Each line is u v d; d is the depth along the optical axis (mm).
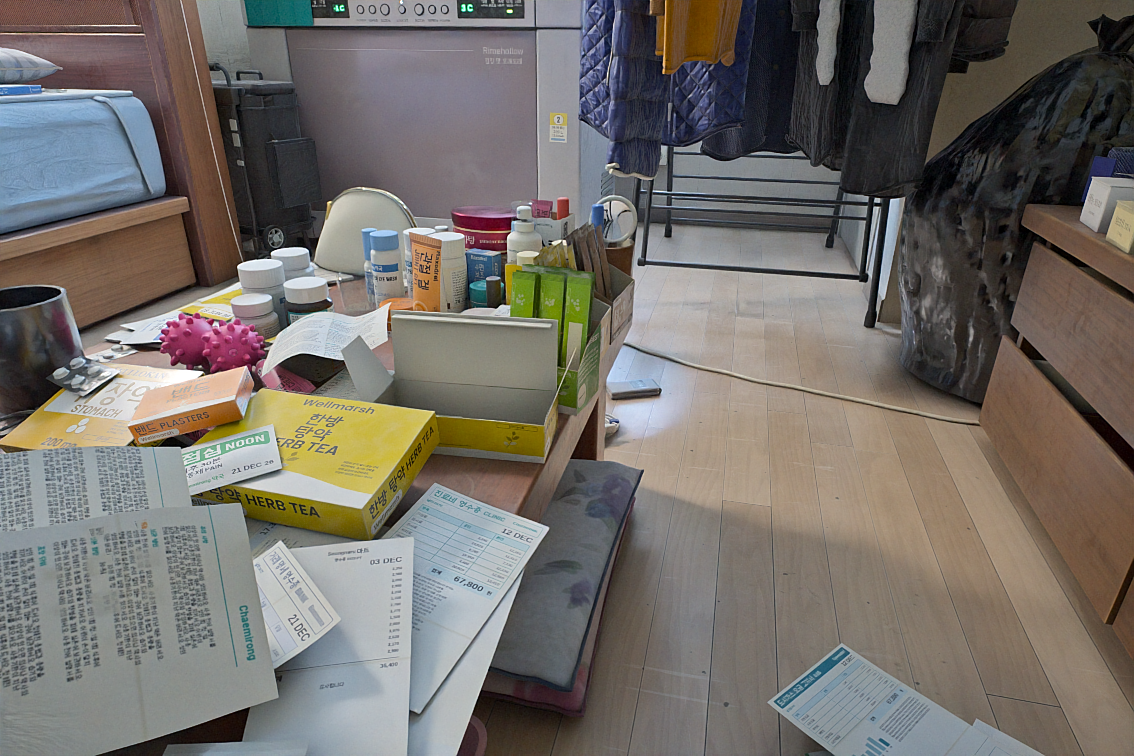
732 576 948
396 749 333
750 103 1872
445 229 1032
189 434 594
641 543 1011
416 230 950
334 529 466
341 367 758
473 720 644
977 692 778
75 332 667
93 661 287
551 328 613
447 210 2365
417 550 465
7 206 1507
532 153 2222
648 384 1465
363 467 482
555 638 722
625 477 986
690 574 951
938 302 1404
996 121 1249
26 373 633
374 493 459
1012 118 1224
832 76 1376
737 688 779
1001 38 1217
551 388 632
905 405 1428
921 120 1251
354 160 2368
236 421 535
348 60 2234
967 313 1364
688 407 1408
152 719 292
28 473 381
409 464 502
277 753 323
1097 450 875
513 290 679
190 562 326
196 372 597
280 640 369
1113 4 1501
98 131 1710
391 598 407
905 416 1384
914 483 1164
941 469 1205
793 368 1594
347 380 708
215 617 323
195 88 1953
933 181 1353
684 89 1770
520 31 2083
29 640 278
